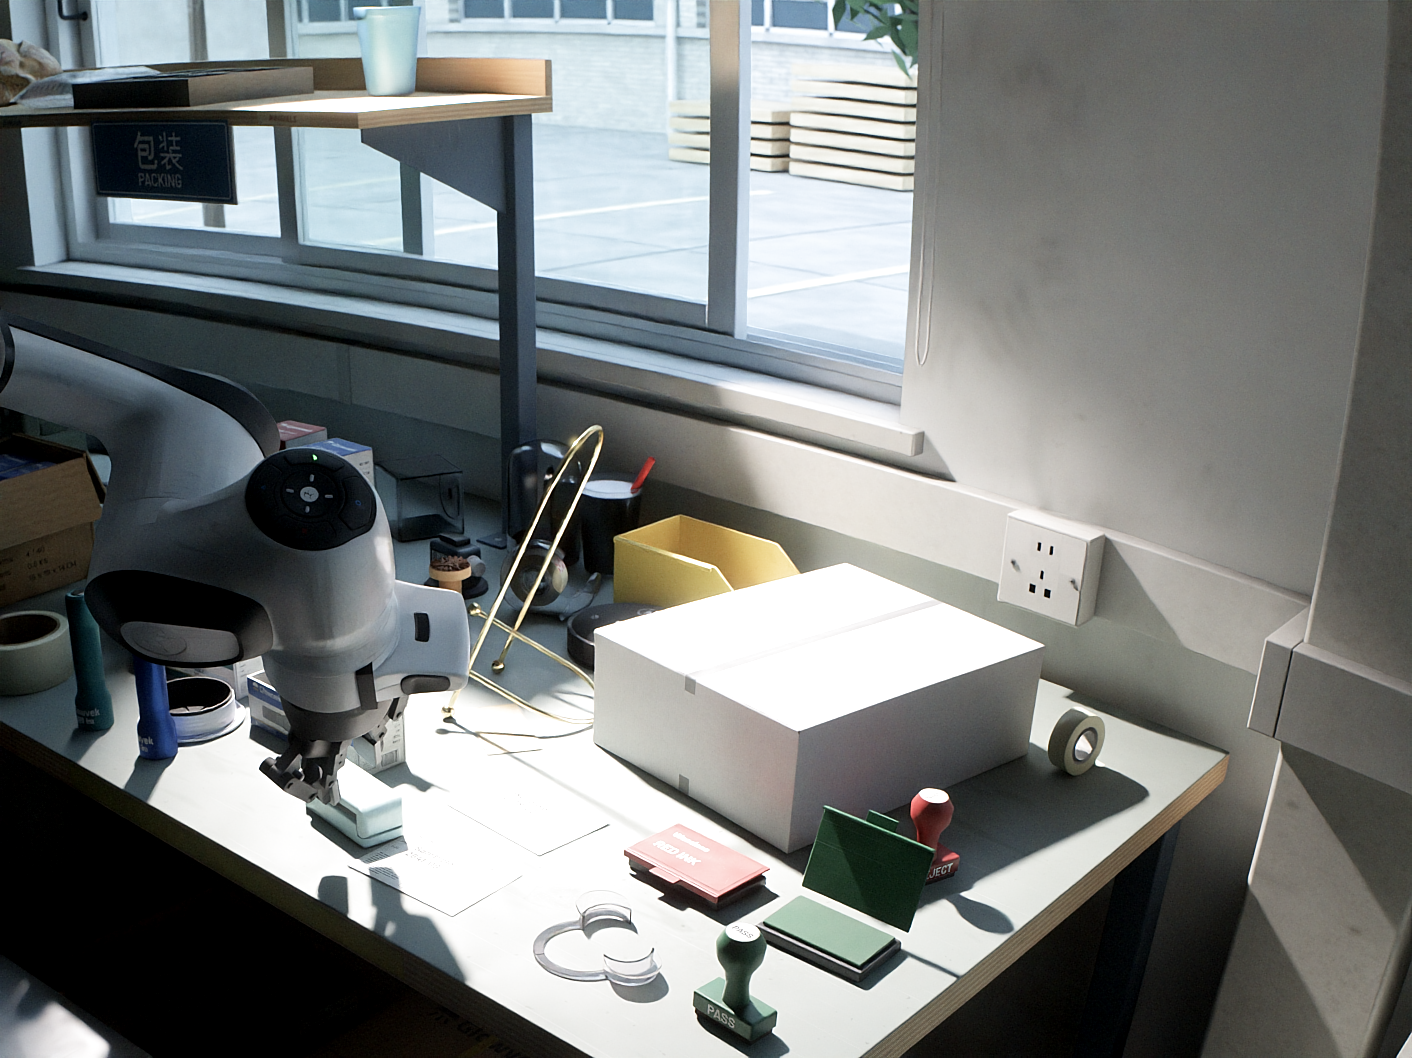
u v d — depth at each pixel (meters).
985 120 1.226
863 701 1.155
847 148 11.890
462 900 1.142
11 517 1.615
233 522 0.858
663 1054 0.986
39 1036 1.322
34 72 1.943
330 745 1.095
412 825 1.237
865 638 1.256
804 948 1.060
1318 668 1.088
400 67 1.503
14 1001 1.365
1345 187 1.006
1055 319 1.271
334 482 0.858
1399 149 0.871
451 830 1.227
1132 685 1.374
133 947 2.017
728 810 1.218
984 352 1.343
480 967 1.074
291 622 0.906
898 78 10.831
